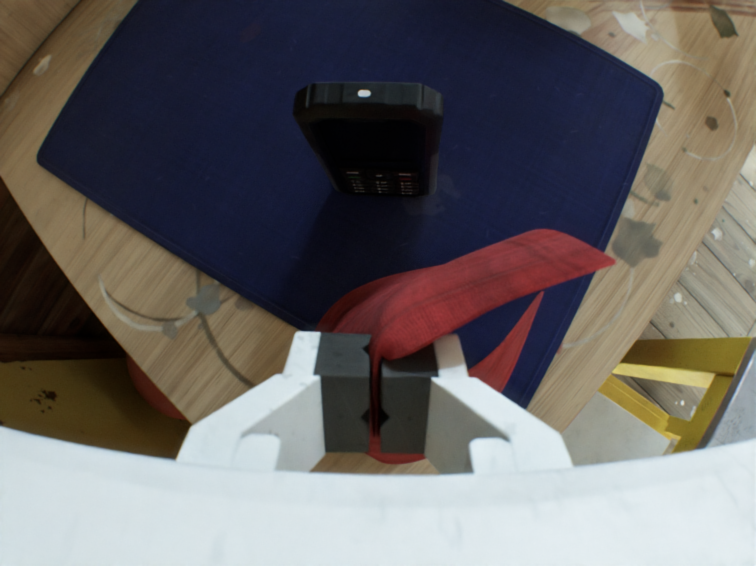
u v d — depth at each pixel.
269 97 0.333
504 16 0.329
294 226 0.322
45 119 0.352
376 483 0.050
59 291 0.823
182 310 0.324
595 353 0.304
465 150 0.320
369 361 0.088
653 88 0.316
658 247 0.307
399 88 0.191
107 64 0.349
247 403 0.074
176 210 0.329
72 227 0.338
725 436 0.322
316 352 0.090
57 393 0.716
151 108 0.340
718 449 0.052
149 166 0.335
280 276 0.319
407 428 0.088
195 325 0.322
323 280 0.317
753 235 1.168
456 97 0.324
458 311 0.085
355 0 0.338
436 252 0.314
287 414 0.076
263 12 0.342
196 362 0.320
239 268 0.322
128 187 0.334
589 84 0.319
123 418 0.840
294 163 0.326
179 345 0.322
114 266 0.331
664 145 0.314
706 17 0.323
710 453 0.051
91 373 0.871
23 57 0.353
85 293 0.331
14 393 0.607
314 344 0.092
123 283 0.329
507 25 0.328
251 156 0.329
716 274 1.168
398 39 0.332
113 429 0.781
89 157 0.340
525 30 0.327
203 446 0.063
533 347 0.304
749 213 1.175
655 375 0.541
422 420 0.087
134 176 0.335
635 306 0.305
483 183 0.317
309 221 0.322
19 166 0.350
